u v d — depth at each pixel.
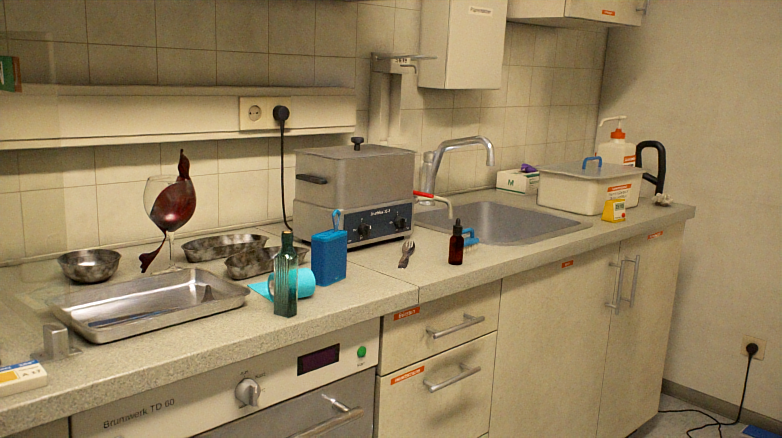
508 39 2.417
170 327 1.114
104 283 1.308
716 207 2.676
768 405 2.637
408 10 2.042
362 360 1.333
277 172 1.817
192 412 1.074
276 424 1.211
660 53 2.754
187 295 1.258
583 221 2.021
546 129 2.706
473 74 2.122
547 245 1.740
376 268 1.480
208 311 1.161
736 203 2.622
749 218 2.596
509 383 1.740
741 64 2.548
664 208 2.288
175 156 1.600
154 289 1.270
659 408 2.788
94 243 1.505
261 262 1.373
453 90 2.260
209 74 1.621
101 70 1.444
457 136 2.322
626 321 2.179
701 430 2.635
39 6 1.339
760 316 2.614
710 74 2.629
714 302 2.729
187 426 1.073
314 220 1.588
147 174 1.560
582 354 2.003
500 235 2.233
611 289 2.056
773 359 2.602
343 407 1.284
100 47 1.433
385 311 1.315
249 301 1.247
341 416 1.247
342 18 1.871
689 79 2.687
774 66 2.472
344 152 1.601
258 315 1.182
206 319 1.154
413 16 2.062
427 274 1.455
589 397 2.093
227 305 1.187
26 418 0.869
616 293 2.086
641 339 2.294
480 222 2.257
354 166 1.535
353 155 1.558
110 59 1.452
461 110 2.310
